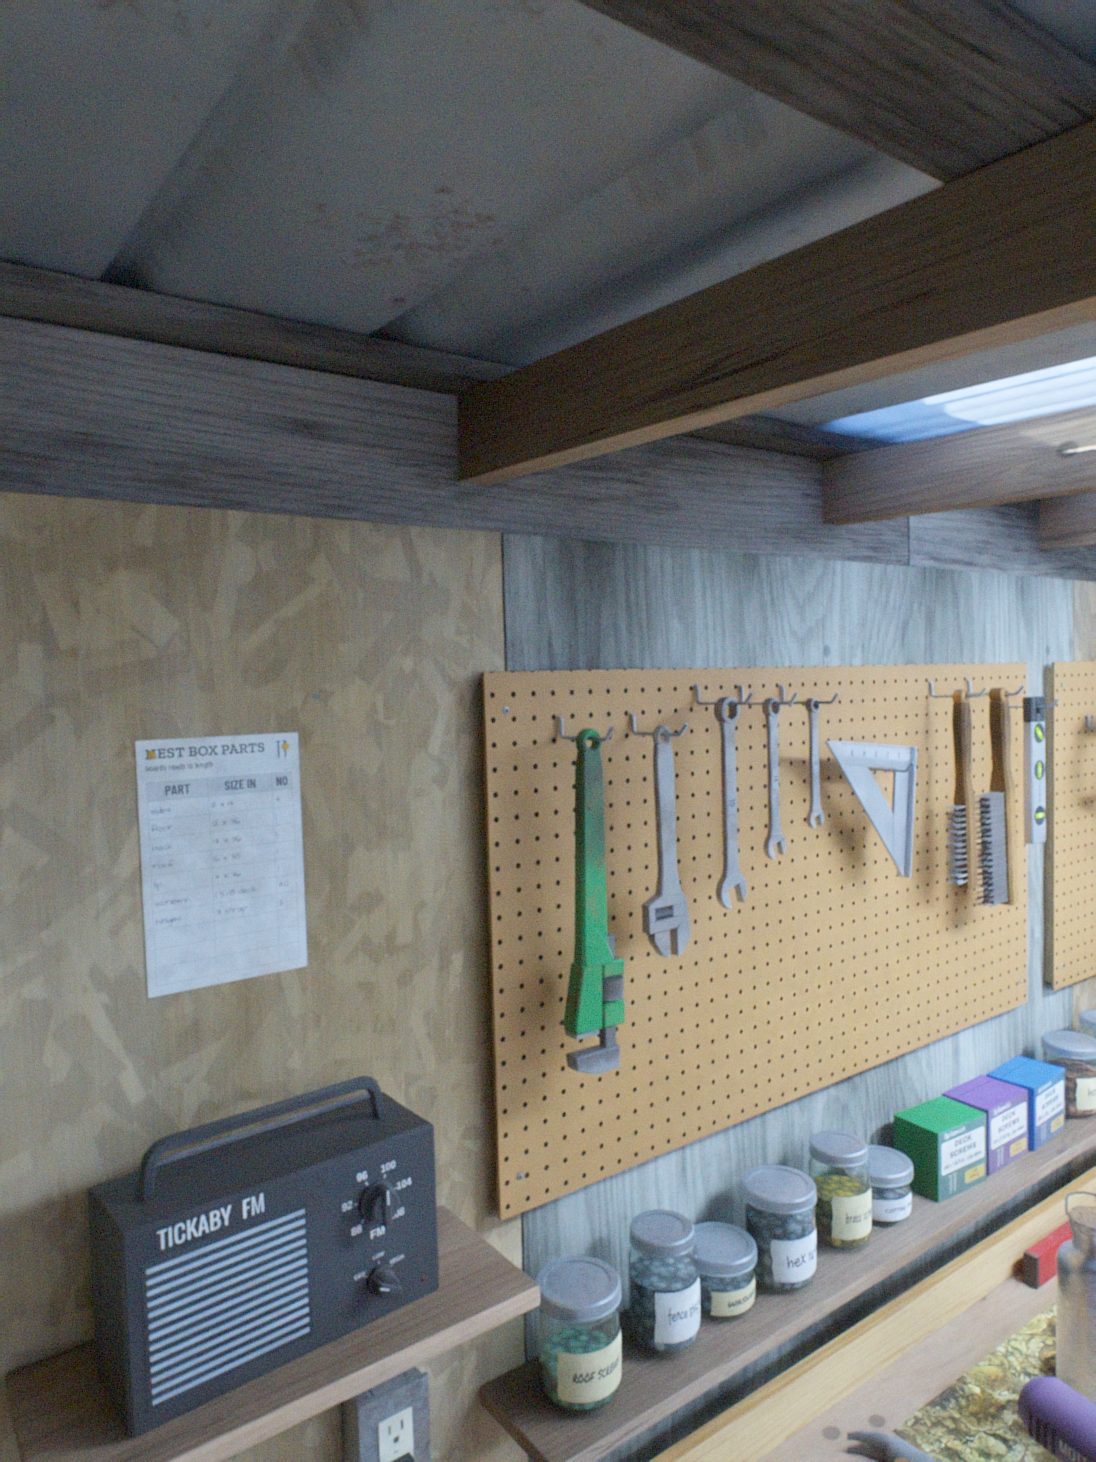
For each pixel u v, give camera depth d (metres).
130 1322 0.677
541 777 1.014
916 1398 1.285
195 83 0.494
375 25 0.451
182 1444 0.677
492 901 0.983
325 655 0.893
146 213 0.680
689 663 1.167
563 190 0.611
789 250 0.708
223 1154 0.787
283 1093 0.881
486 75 0.495
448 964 0.980
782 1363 1.304
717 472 1.228
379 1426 0.894
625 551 1.102
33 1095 0.760
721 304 0.700
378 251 0.701
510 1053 1.001
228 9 0.438
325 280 0.754
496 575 1.001
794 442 1.246
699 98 0.510
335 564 0.896
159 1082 0.816
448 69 0.484
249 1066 0.862
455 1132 0.990
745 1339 1.075
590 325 0.861
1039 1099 1.482
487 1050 1.010
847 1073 1.335
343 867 0.909
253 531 0.851
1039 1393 0.938
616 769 1.075
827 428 1.276
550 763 1.021
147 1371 0.685
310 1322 0.763
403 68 0.483
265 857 0.864
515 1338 1.042
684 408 0.735
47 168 0.582
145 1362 0.684
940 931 1.459
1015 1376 1.319
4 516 0.738
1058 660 1.691
